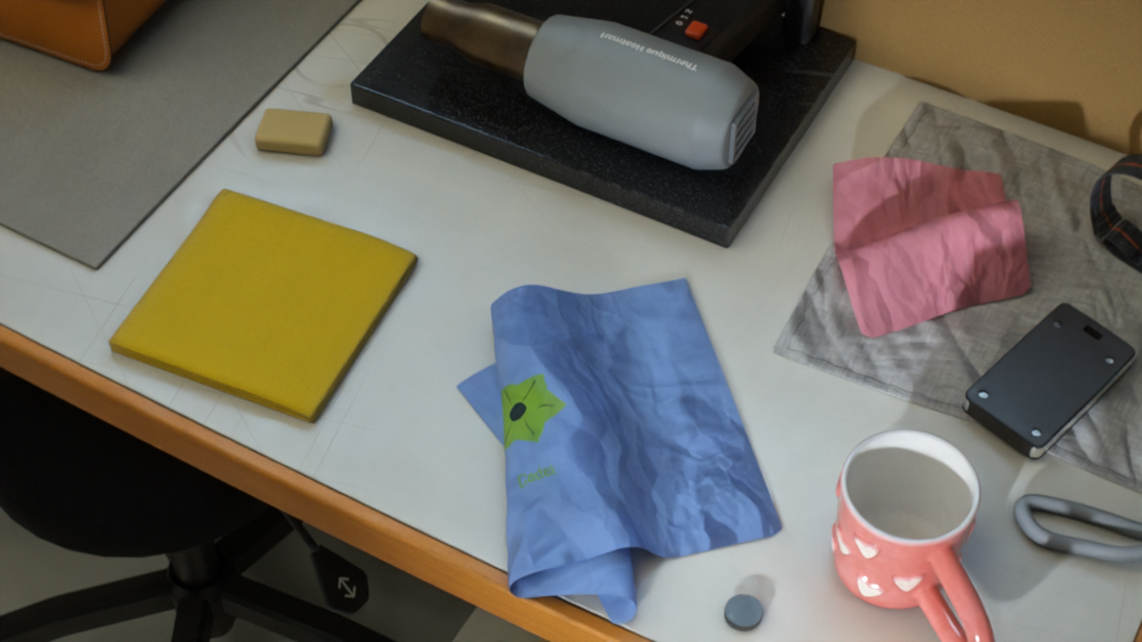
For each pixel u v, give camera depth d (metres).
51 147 1.244
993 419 1.060
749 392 1.096
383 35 1.327
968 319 1.134
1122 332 1.124
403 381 1.104
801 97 1.248
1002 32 1.229
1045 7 1.200
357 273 1.151
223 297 1.138
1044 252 1.173
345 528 1.051
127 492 1.538
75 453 1.566
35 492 1.540
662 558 1.015
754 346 1.121
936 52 1.267
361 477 1.055
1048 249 1.175
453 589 1.033
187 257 1.162
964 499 0.971
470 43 1.221
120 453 1.566
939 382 1.099
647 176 1.195
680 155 1.167
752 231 1.188
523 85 1.258
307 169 1.231
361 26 1.335
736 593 0.999
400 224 1.195
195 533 1.542
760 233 1.187
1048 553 1.013
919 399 1.090
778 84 1.258
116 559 2.078
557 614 0.991
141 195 1.210
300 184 1.221
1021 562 1.009
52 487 1.542
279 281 1.147
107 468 1.555
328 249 1.164
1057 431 1.052
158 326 1.122
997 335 1.124
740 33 1.224
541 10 1.314
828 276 1.160
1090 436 1.069
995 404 1.066
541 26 1.199
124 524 1.524
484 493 1.047
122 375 1.108
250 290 1.142
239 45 1.316
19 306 1.147
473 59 1.230
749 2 1.234
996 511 1.034
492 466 1.060
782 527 1.029
